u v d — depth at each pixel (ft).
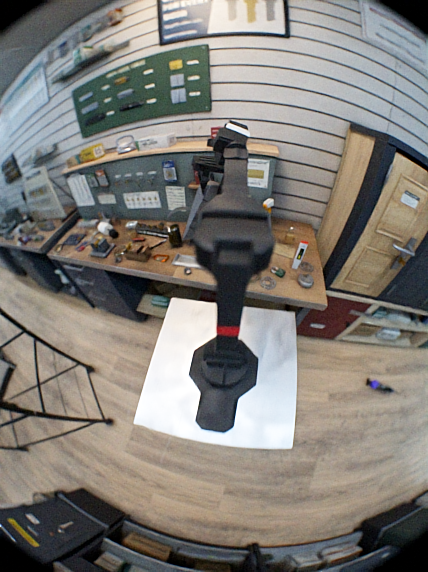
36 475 1.706
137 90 1.881
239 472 2.707
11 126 1.971
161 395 1.572
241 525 1.677
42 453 2.324
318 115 1.759
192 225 1.999
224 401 1.387
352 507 1.308
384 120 1.276
